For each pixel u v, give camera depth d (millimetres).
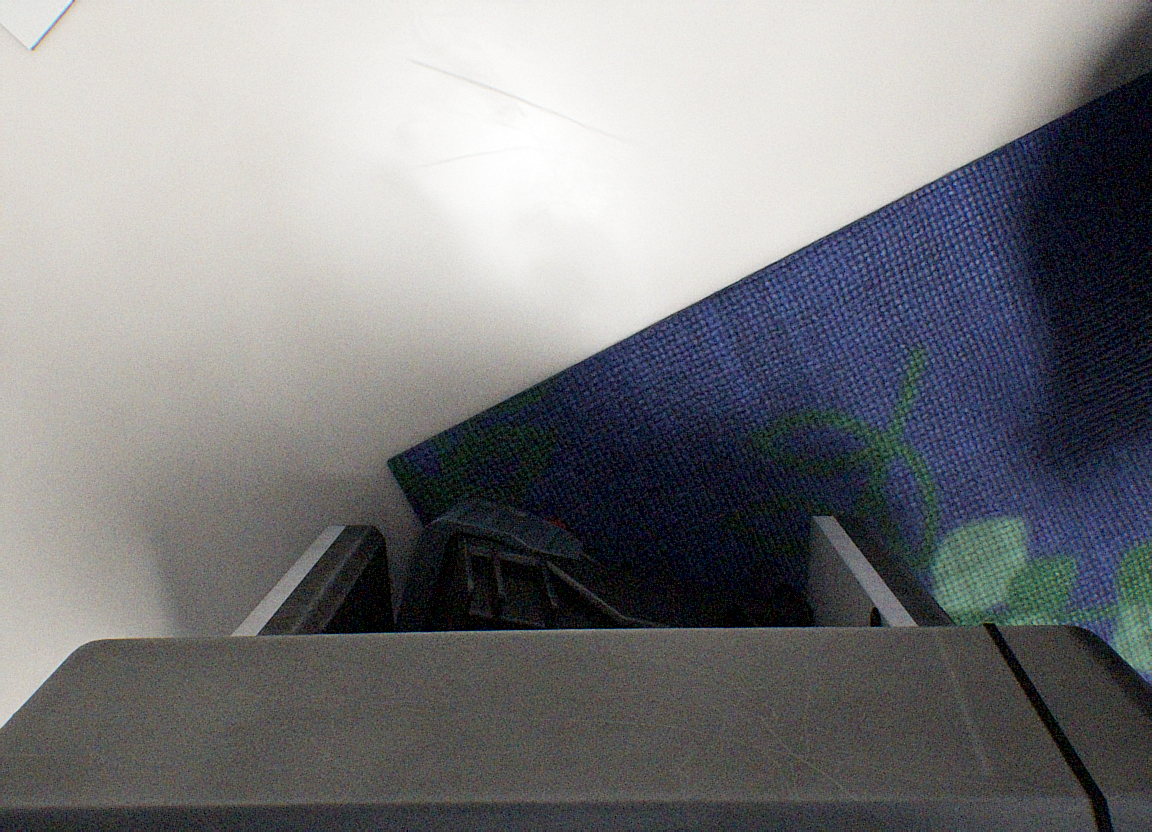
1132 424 159
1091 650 80
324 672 81
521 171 145
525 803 66
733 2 141
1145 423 159
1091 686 76
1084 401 157
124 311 147
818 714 74
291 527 157
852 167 148
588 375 151
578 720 74
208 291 147
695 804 65
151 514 155
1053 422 158
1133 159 148
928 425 157
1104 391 157
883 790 66
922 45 145
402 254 147
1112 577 166
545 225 147
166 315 147
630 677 79
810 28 143
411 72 141
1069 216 150
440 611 142
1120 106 146
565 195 147
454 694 78
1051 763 67
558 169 146
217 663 84
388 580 152
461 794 67
